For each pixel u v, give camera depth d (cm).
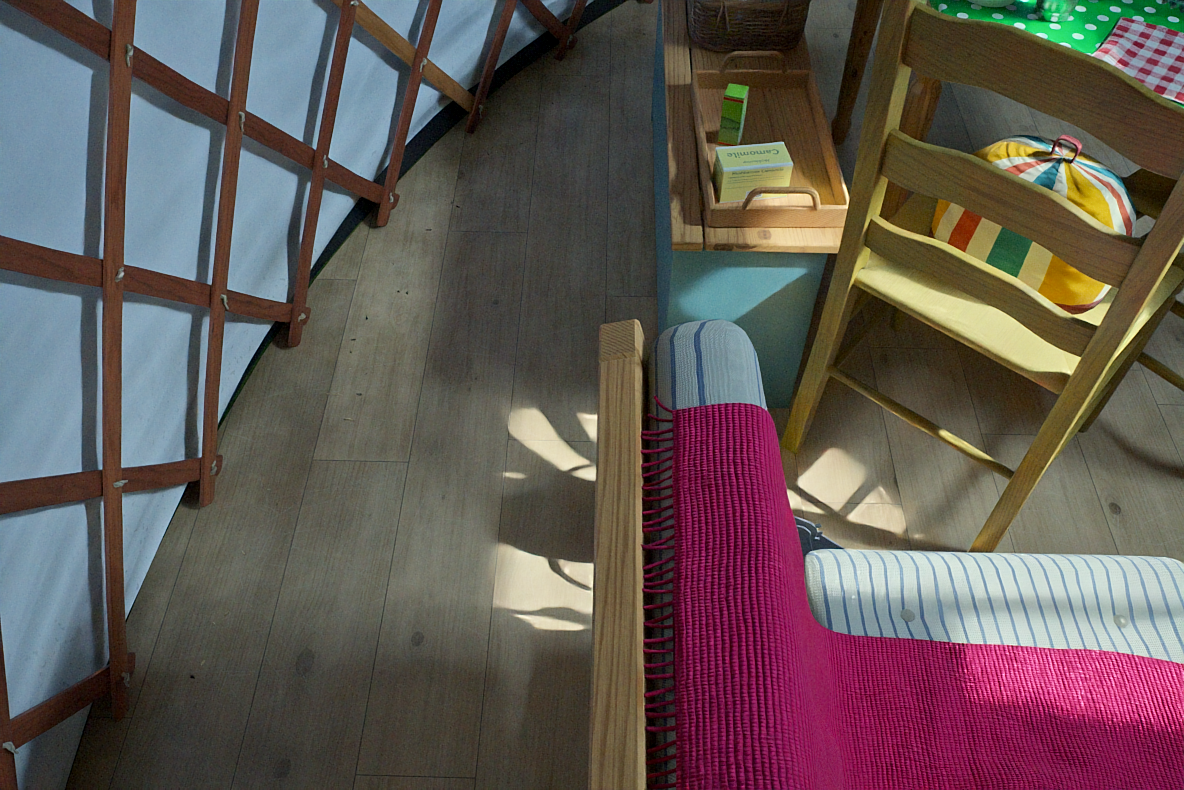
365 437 200.6
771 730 77.1
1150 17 161.1
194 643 172.2
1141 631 135.2
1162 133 113.1
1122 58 152.2
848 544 185.3
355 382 209.8
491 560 182.8
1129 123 114.4
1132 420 204.2
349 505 190.3
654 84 254.3
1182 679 129.1
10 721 134.1
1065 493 192.7
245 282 200.3
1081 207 148.4
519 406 205.9
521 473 195.2
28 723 137.7
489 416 204.2
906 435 201.5
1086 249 131.0
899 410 176.4
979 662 130.5
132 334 165.2
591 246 237.0
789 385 200.0
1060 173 150.3
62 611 152.1
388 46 220.2
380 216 238.4
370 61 222.2
